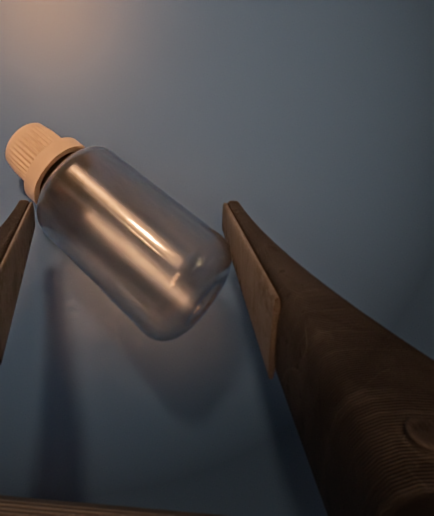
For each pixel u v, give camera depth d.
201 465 0.123
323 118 0.156
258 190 0.149
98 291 0.145
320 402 0.069
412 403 0.060
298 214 0.145
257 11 0.176
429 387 0.063
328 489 0.066
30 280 0.149
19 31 0.189
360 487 0.058
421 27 0.163
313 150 0.152
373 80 0.158
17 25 0.190
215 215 0.148
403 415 0.059
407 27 0.164
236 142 0.157
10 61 0.184
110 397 0.133
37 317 0.144
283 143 0.154
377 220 0.141
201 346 0.134
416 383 0.063
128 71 0.174
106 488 0.124
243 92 0.164
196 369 0.132
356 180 0.146
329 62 0.163
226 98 0.164
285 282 0.089
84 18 0.186
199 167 0.155
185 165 0.156
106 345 0.138
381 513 0.053
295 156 0.152
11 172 0.165
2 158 0.167
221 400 0.128
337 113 0.155
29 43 0.186
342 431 0.063
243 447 0.123
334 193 0.145
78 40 0.183
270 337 0.088
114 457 0.127
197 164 0.156
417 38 0.162
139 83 0.171
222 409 0.127
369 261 0.136
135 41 0.179
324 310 0.080
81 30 0.184
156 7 0.183
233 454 0.123
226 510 0.119
